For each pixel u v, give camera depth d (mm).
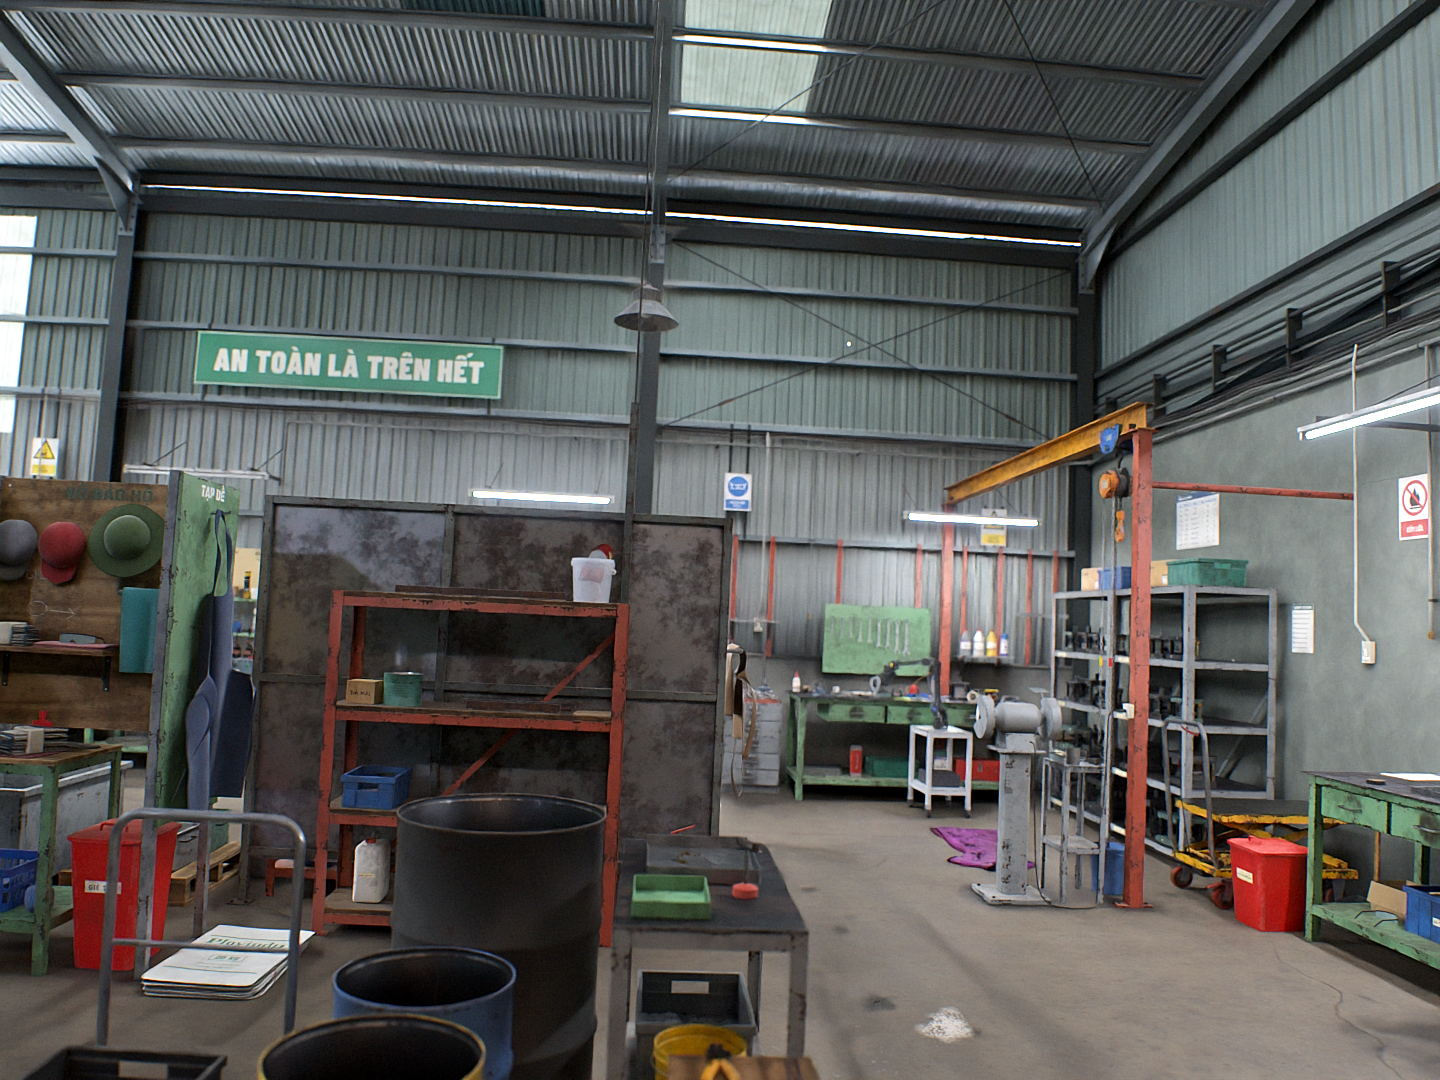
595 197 9460
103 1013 2487
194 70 7805
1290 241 6644
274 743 4843
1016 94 7791
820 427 9531
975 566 9522
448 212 9385
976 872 6064
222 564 4206
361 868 4449
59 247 9200
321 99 8144
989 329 9703
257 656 4828
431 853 2597
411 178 9269
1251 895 5039
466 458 9307
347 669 4890
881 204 9440
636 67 7676
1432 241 5280
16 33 7185
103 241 9244
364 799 4418
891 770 8600
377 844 4505
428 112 8283
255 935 4118
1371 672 5528
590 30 7211
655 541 5027
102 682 4203
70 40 7437
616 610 4508
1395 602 5368
